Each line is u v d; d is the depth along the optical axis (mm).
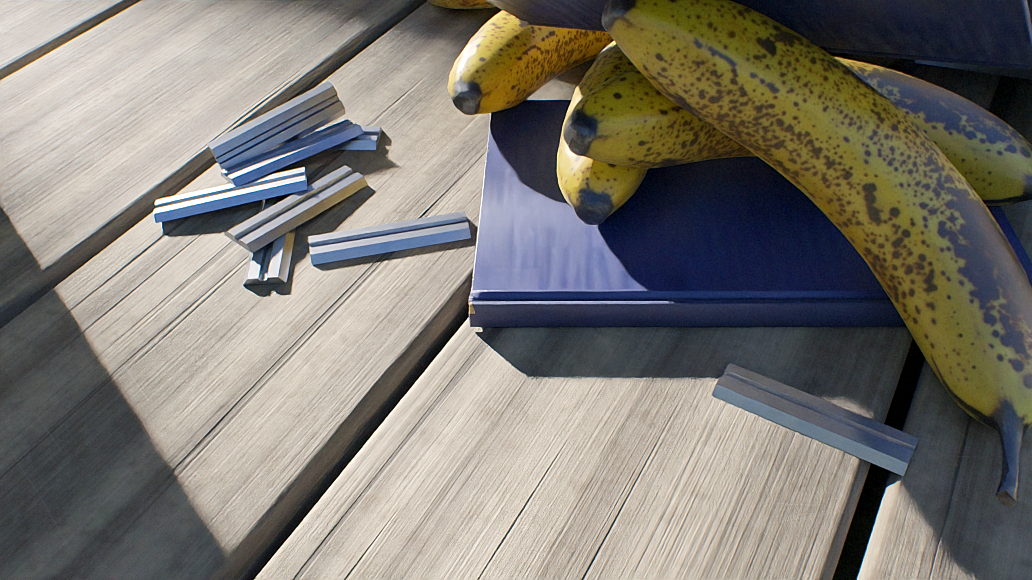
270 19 509
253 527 275
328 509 278
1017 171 332
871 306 316
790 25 312
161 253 367
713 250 339
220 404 308
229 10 519
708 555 262
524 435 295
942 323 283
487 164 383
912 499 273
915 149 287
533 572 260
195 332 334
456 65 391
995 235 287
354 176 393
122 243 372
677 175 373
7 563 268
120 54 486
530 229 351
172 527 274
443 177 397
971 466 280
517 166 381
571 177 338
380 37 489
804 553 261
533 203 363
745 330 325
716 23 278
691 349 320
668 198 362
